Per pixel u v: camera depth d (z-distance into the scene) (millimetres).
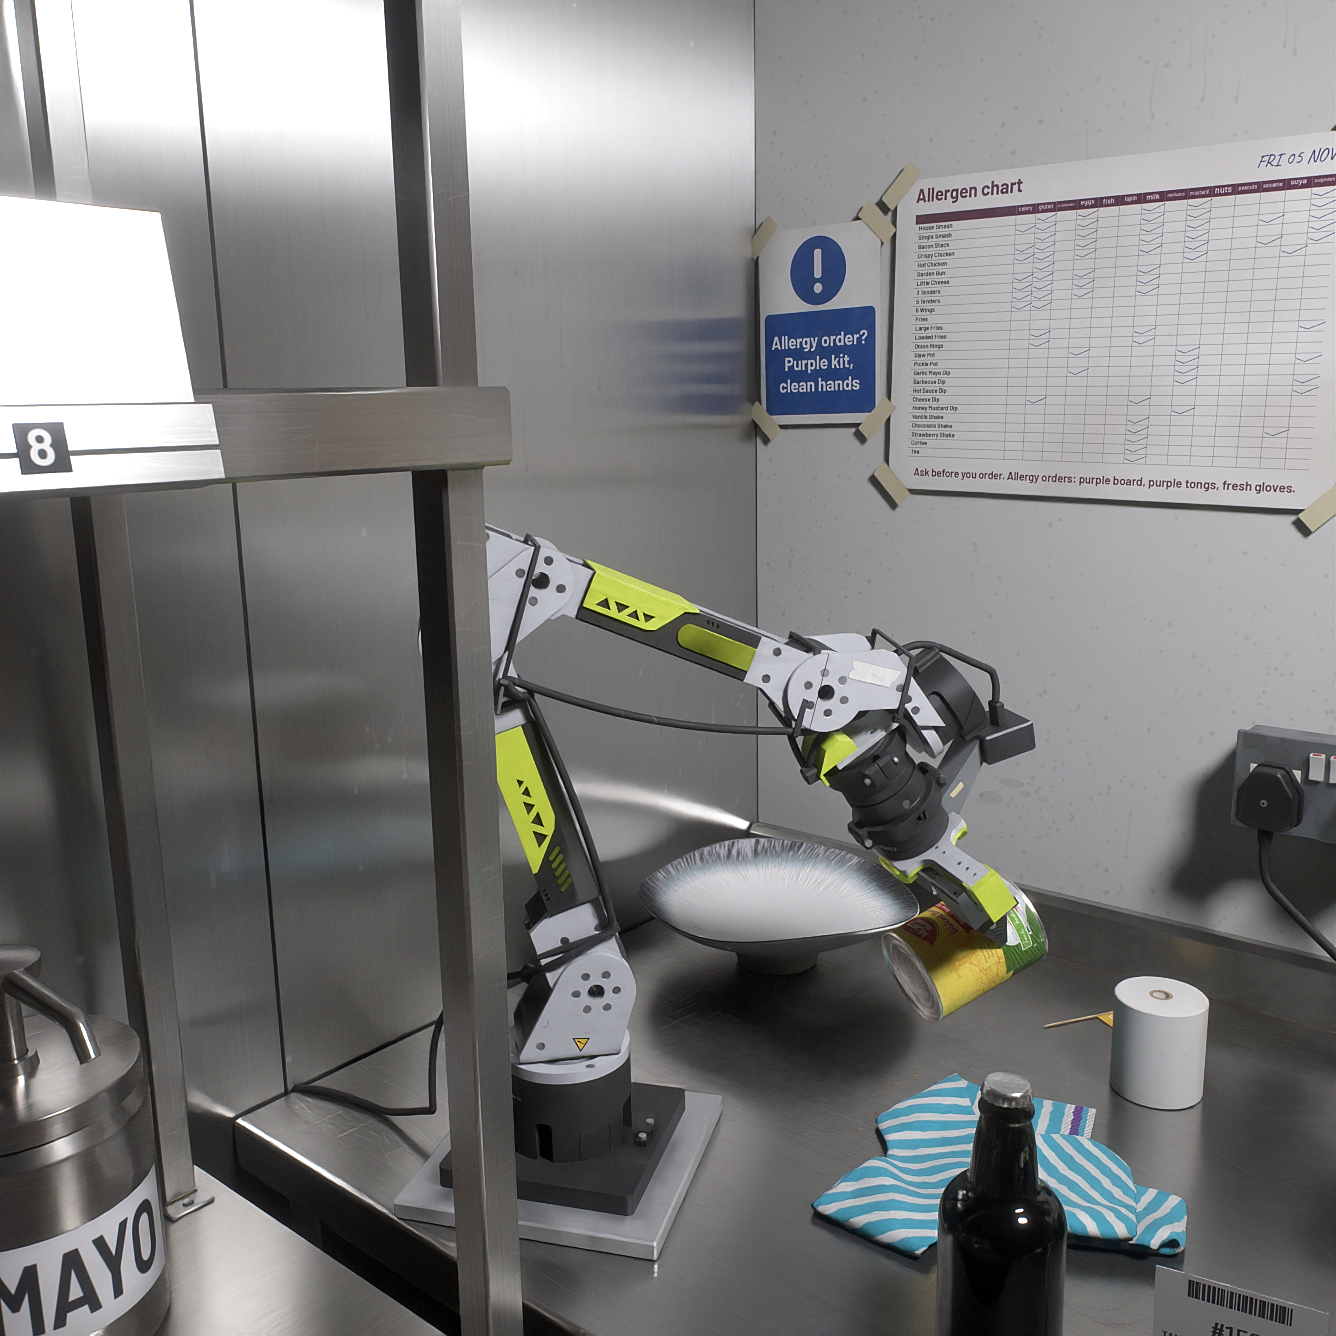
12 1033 743
